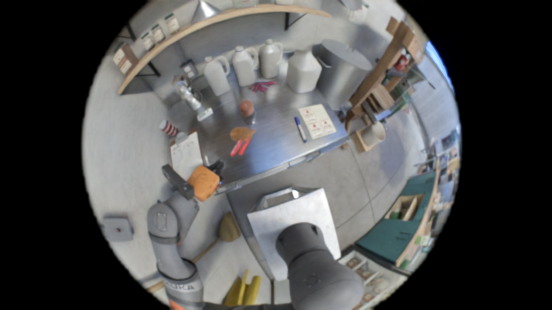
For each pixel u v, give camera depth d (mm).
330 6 298
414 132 1595
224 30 385
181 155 512
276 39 552
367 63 446
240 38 474
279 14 375
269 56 640
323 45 475
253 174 491
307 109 592
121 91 148
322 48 510
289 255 285
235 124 567
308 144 533
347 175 1342
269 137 544
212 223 700
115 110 142
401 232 445
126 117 224
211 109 593
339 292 57
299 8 227
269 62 688
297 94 628
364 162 1390
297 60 773
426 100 1177
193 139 540
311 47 668
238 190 1304
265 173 1128
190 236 415
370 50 700
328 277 103
